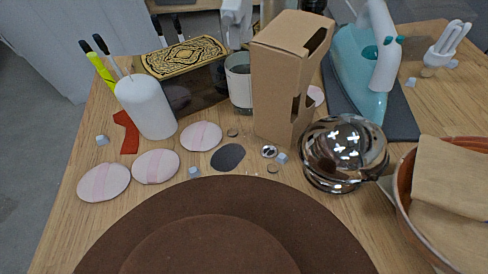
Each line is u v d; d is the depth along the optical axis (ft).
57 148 5.057
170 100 1.731
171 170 1.611
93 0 4.593
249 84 1.658
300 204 1.447
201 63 1.667
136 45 5.385
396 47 1.522
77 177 1.646
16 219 4.284
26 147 5.093
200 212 1.455
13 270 3.863
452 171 1.239
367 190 1.525
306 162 1.362
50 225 1.479
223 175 1.532
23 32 4.505
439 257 1.053
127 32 5.151
